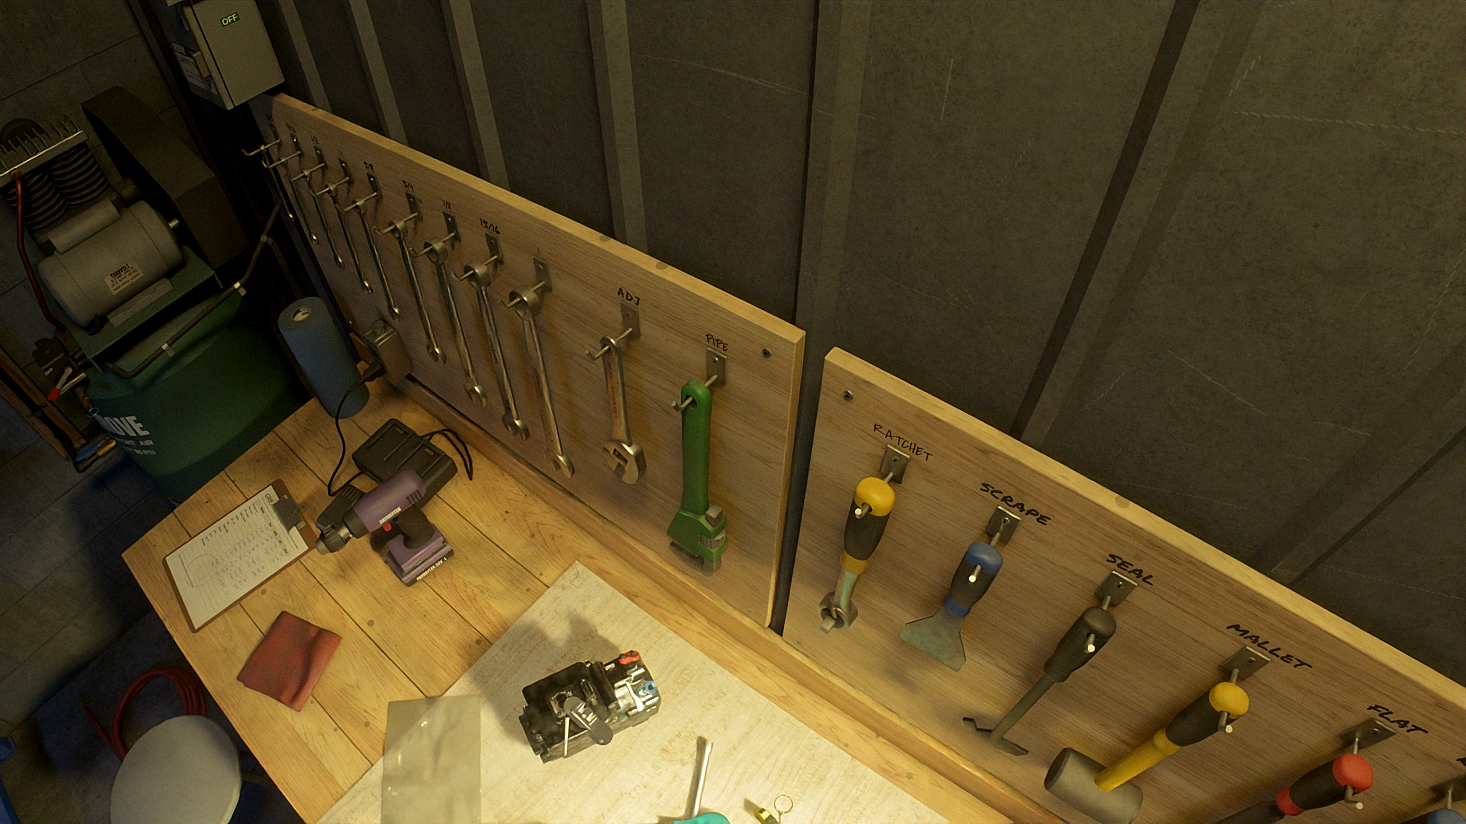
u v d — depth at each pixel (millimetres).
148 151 1342
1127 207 413
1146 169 390
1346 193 333
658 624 1286
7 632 1833
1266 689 536
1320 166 334
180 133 1704
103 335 1311
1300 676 503
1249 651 522
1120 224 423
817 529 851
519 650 1257
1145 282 450
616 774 1115
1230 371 444
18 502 1733
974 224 514
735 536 1000
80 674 2095
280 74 1064
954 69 446
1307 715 520
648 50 602
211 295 1537
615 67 625
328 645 1244
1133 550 550
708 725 1165
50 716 1994
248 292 1706
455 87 818
